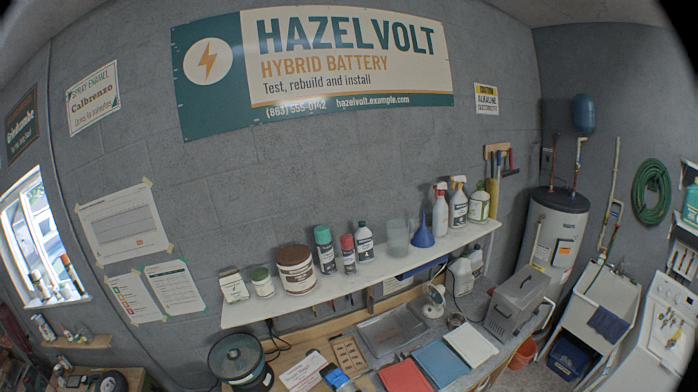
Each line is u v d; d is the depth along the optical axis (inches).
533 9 29.54
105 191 23.54
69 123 17.54
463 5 32.76
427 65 34.54
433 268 50.22
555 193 46.07
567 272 42.82
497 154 45.10
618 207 31.58
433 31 32.73
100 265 25.42
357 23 28.67
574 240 39.22
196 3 20.22
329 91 31.03
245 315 28.24
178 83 23.61
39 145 15.08
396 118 35.99
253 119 28.87
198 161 28.12
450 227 43.16
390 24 30.17
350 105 32.68
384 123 35.57
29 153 13.97
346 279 33.59
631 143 23.43
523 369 47.28
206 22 21.88
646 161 18.60
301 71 28.84
